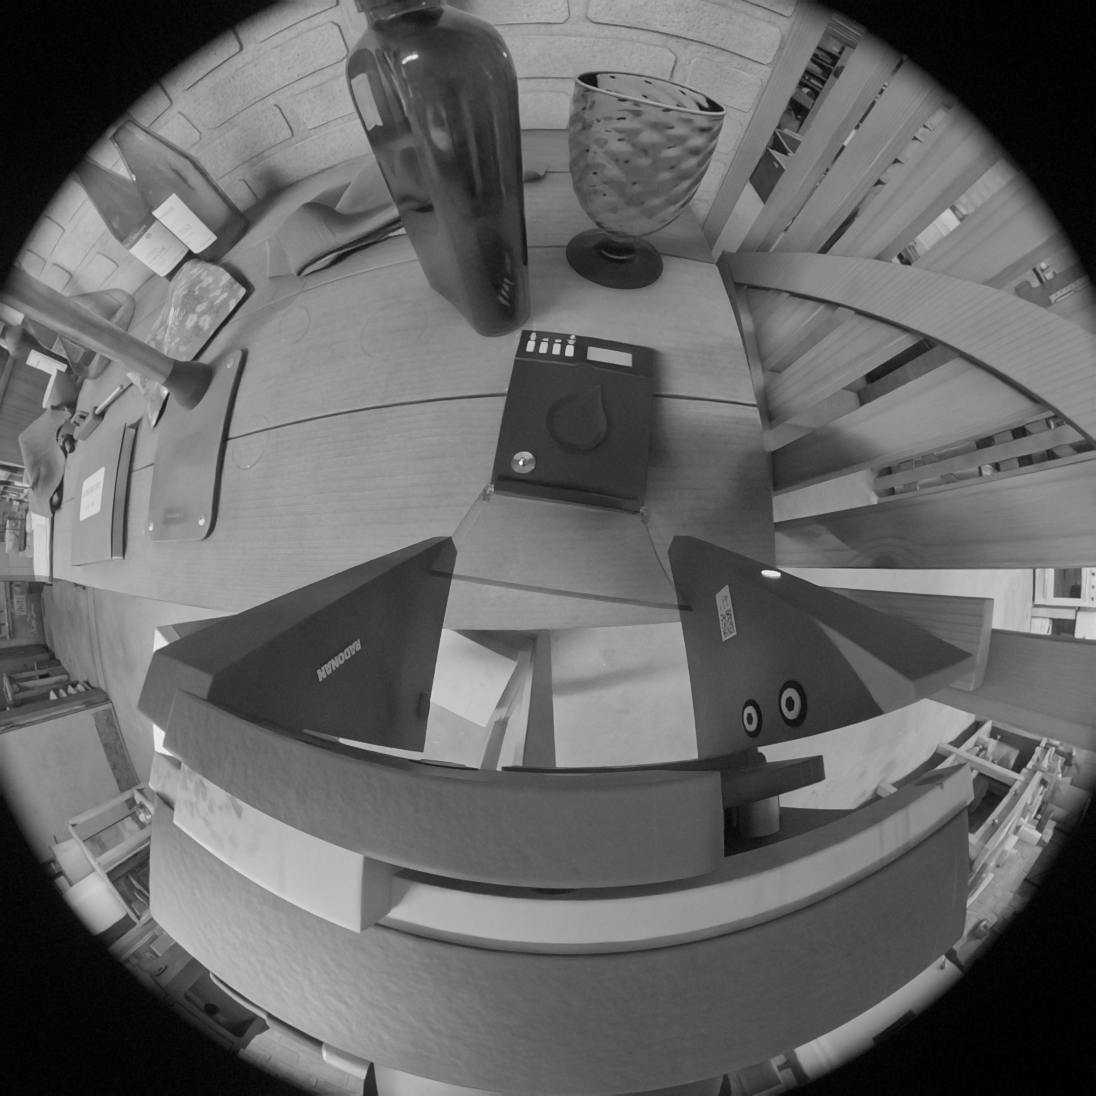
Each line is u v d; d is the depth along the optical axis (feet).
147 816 1.719
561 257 0.643
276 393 0.622
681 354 0.627
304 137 0.494
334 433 0.614
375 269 0.650
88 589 3.440
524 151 0.683
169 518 0.581
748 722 0.183
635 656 3.488
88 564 0.581
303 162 0.609
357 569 0.241
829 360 0.777
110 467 0.547
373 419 0.616
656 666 3.481
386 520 0.604
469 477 0.609
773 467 1.162
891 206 0.309
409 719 0.252
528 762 0.917
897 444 0.555
